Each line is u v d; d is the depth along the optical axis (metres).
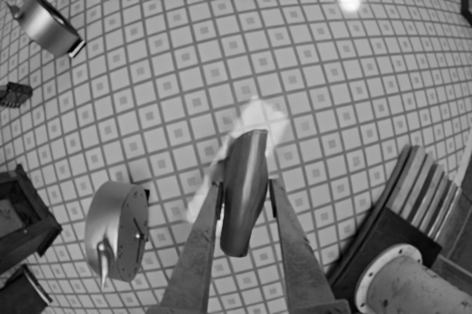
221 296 0.337
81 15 0.293
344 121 0.332
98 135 0.310
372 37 0.326
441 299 0.173
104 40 0.300
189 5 0.306
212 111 0.319
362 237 0.330
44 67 0.294
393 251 0.292
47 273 0.316
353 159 0.336
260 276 0.339
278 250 0.338
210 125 0.320
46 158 0.305
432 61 0.337
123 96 0.309
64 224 0.314
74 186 0.312
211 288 0.335
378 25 0.326
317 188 0.335
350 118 0.332
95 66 0.302
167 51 0.309
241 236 0.163
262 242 0.335
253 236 0.334
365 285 0.293
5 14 0.271
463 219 1.240
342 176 0.337
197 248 0.128
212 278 0.334
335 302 0.089
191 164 0.322
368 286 0.293
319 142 0.331
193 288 0.104
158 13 0.304
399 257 0.290
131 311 0.330
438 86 0.341
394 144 0.340
